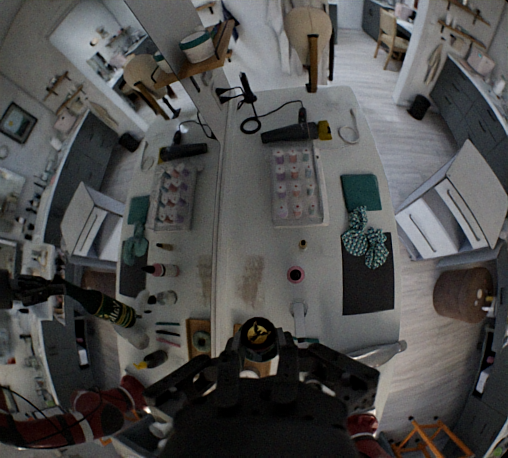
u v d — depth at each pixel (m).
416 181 1.315
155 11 0.228
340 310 0.546
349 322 0.527
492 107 0.411
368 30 1.842
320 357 0.097
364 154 0.650
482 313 0.546
